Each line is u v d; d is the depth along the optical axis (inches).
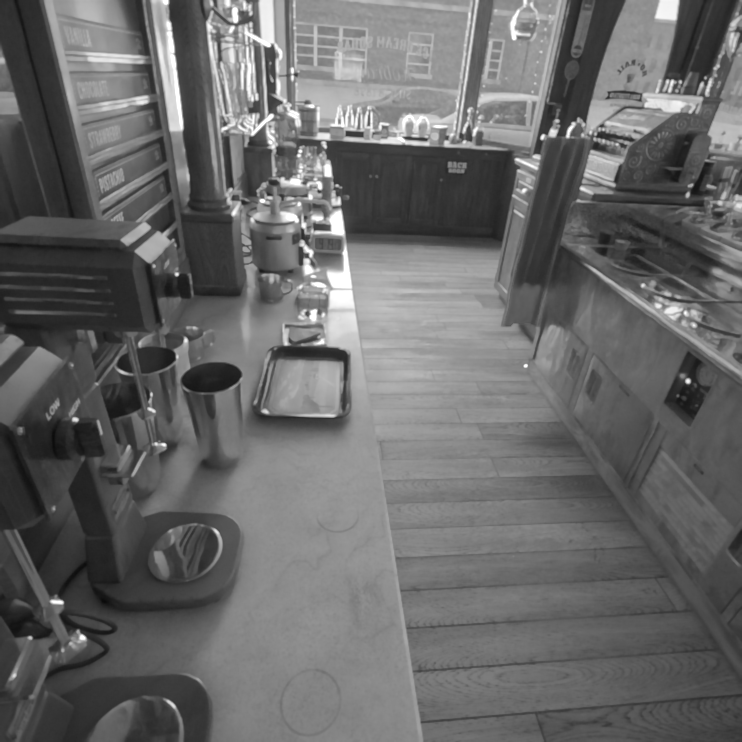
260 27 91.38
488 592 67.28
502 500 82.31
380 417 100.00
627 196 100.29
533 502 82.38
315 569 27.74
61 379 10.86
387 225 213.13
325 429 38.61
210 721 20.21
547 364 109.18
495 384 113.85
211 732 20.21
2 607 20.76
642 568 72.35
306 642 24.18
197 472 33.67
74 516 29.81
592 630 63.53
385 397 106.31
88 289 16.77
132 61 37.47
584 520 79.67
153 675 21.51
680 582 69.38
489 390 111.46
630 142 106.11
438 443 94.07
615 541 76.37
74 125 28.45
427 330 135.87
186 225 54.52
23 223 17.33
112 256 16.53
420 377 114.34
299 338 50.31
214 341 47.40
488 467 89.14
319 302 55.15
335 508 31.70
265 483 33.20
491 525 77.50
